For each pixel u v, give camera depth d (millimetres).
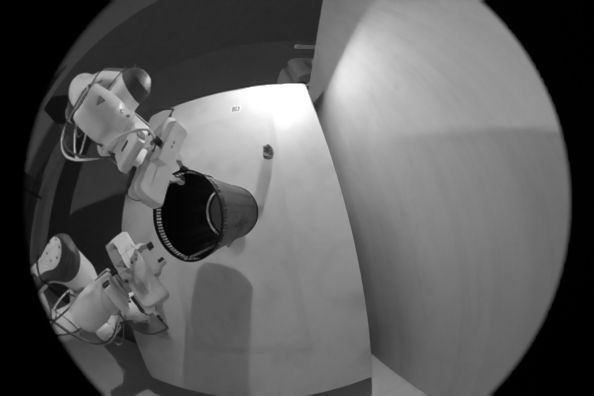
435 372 279
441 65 261
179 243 382
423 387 287
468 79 197
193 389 363
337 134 1211
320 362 519
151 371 339
